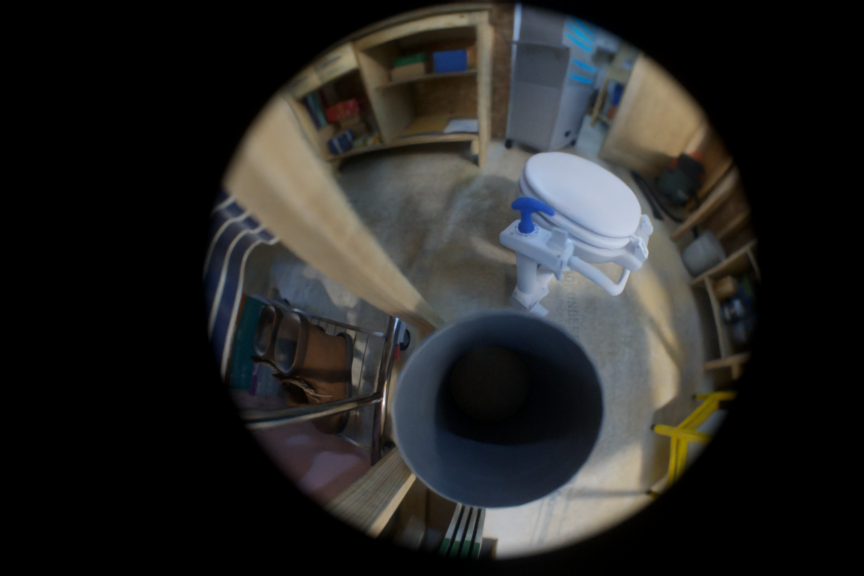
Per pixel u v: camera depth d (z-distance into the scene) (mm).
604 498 277
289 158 56
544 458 209
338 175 1041
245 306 245
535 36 376
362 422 432
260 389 246
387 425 438
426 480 142
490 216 801
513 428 376
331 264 153
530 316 236
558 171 423
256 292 625
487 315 244
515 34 978
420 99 911
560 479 145
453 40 511
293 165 61
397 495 165
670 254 737
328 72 328
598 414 183
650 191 984
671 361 493
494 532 249
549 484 145
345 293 638
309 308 603
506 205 834
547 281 602
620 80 791
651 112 628
